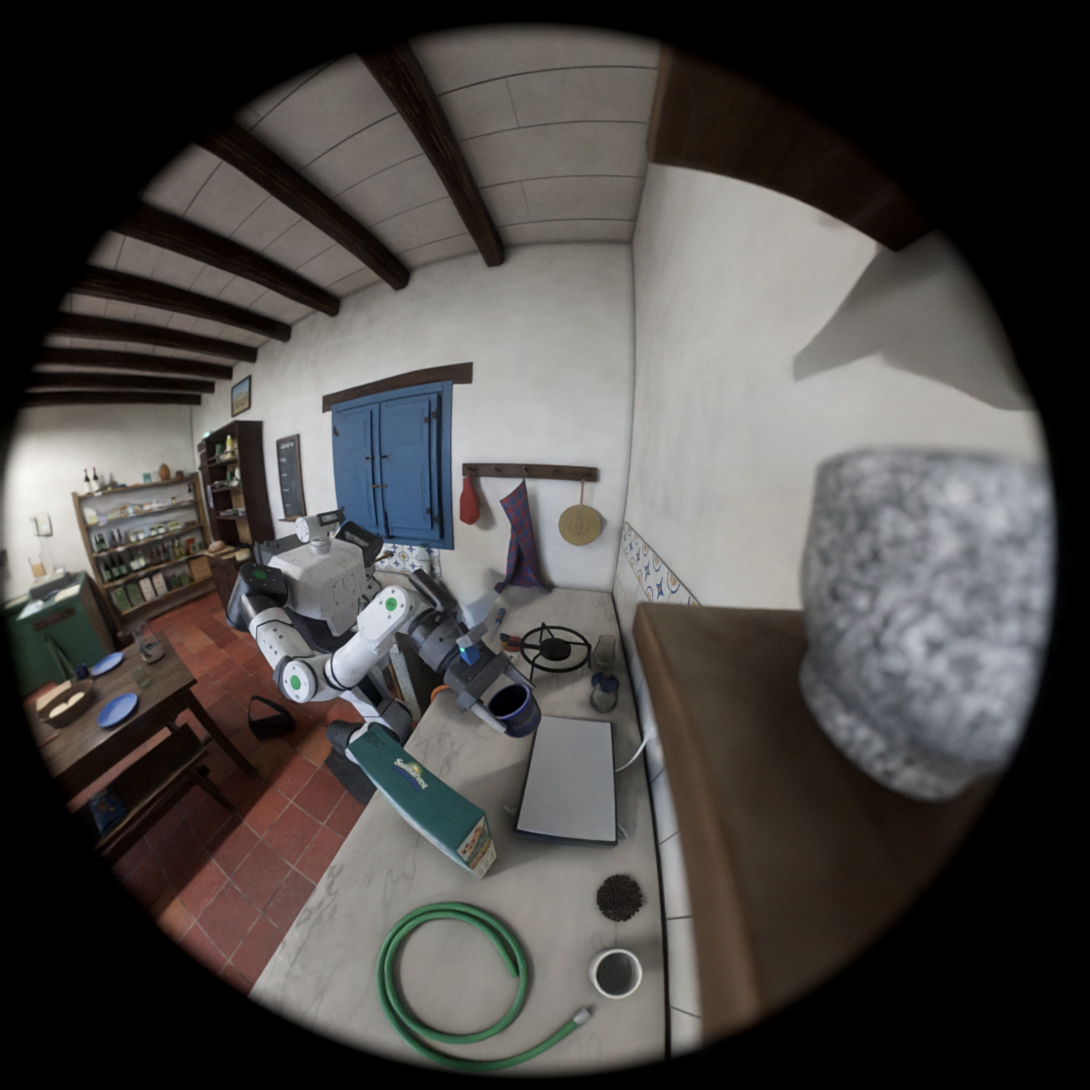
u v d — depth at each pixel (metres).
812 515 0.064
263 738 0.950
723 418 0.356
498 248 0.829
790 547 0.216
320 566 0.555
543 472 1.251
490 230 0.704
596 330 0.999
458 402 1.234
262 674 1.420
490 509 1.387
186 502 1.832
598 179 0.450
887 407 0.084
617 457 1.183
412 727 1.344
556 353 1.074
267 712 1.135
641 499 0.935
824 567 0.053
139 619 1.287
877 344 0.074
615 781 0.413
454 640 0.370
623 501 1.243
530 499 1.331
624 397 1.085
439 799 0.207
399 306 1.093
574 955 0.129
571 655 0.887
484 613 1.604
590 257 0.859
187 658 1.232
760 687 0.074
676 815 0.050
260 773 0.756
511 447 1.265
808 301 0.126
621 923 0.169
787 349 0.181
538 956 0.130
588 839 0.302
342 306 1.126
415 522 1.436
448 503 1.410
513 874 0.262
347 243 0.606
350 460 1.398
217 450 1.543
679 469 0.571
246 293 0.701
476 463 1.299
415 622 0.385
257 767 0.778
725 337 0.305
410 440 1.285
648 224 0.521
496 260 0.902
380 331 1.160
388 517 1.464
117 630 0.976
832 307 0.101
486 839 0.224
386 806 0.352
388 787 0.209
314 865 0.473
